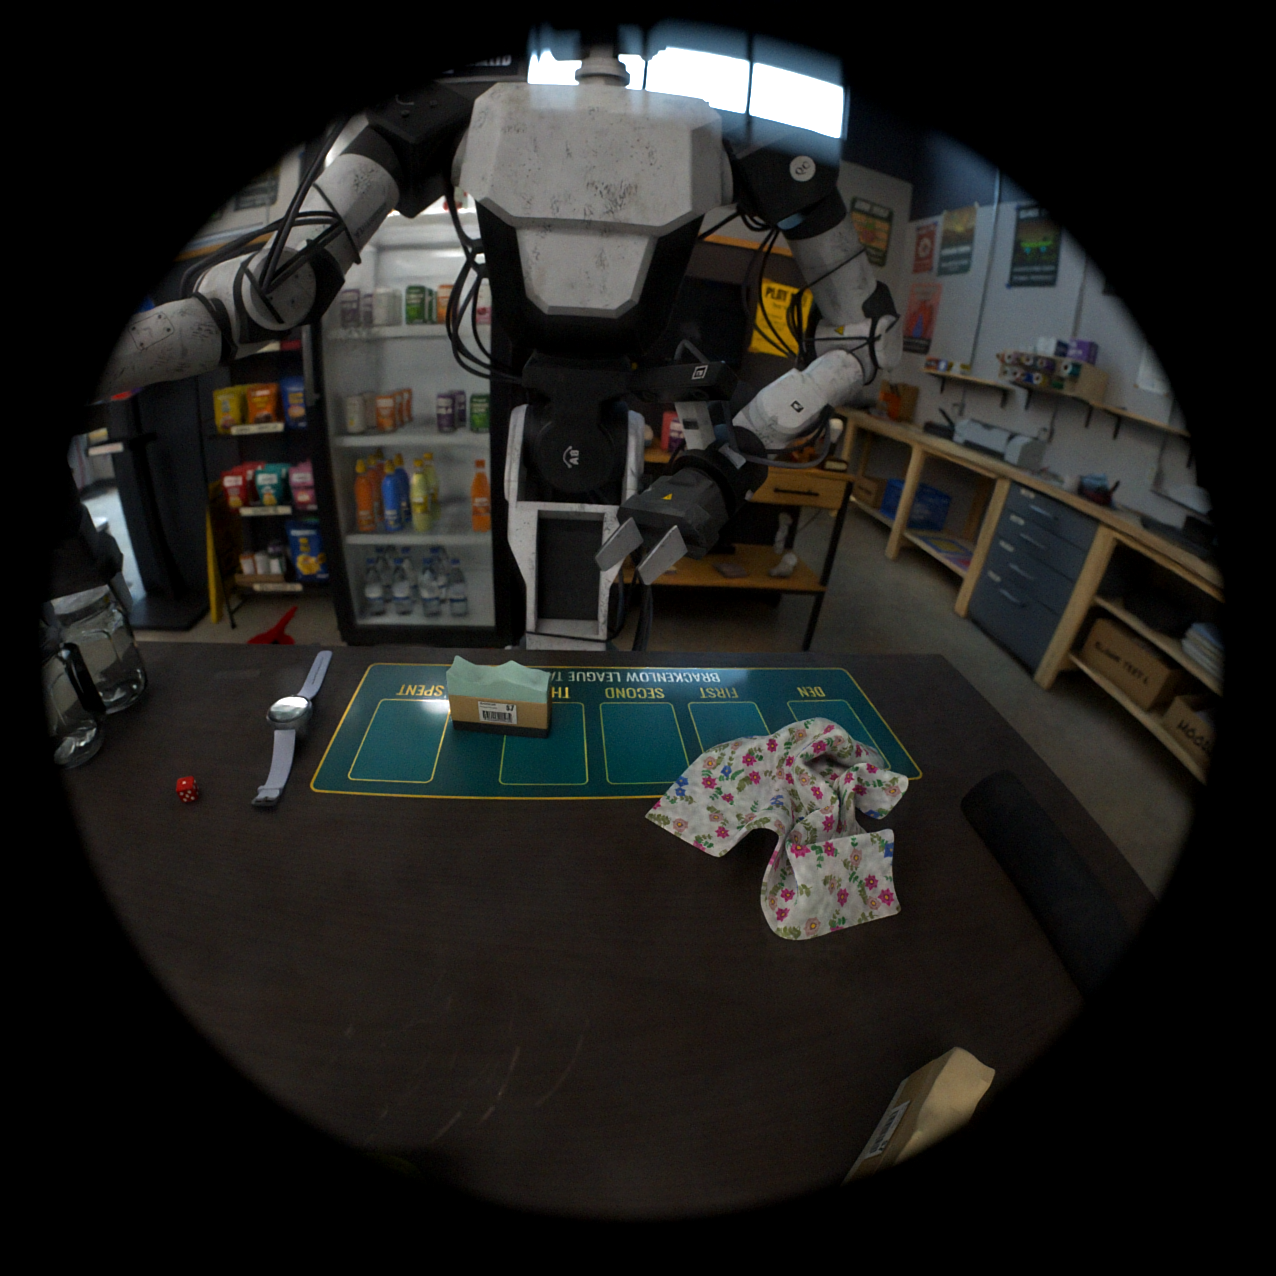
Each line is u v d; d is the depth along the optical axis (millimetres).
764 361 1951
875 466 4490
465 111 393
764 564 2117
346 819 365
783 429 545
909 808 425
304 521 1848
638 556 687
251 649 541
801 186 459
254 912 282
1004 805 365
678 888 348
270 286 337
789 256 1730
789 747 449
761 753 439
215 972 238
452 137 412
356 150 375
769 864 334
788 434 550
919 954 302
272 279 336
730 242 1689
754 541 2359
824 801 384
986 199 2589
